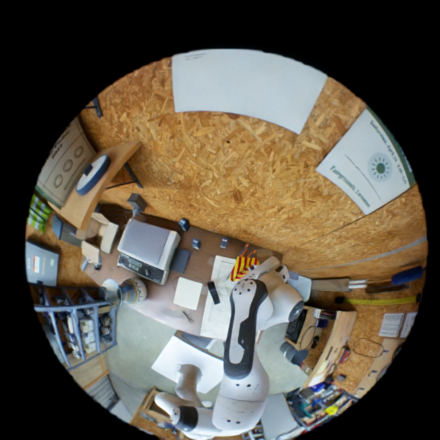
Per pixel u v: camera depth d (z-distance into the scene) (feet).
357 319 2.158
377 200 0.401
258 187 0.961
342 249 1.355
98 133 0.314
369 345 1.016
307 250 1.861
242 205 1.293
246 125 0.460
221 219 1.761
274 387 3.820
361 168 0.326
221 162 0.798
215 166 0.851
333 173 0.508
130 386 2.605
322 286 3.391
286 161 0.623
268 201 1.096
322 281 3.472
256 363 0.540
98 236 2.026
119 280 1.934
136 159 0.811
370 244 0.887
